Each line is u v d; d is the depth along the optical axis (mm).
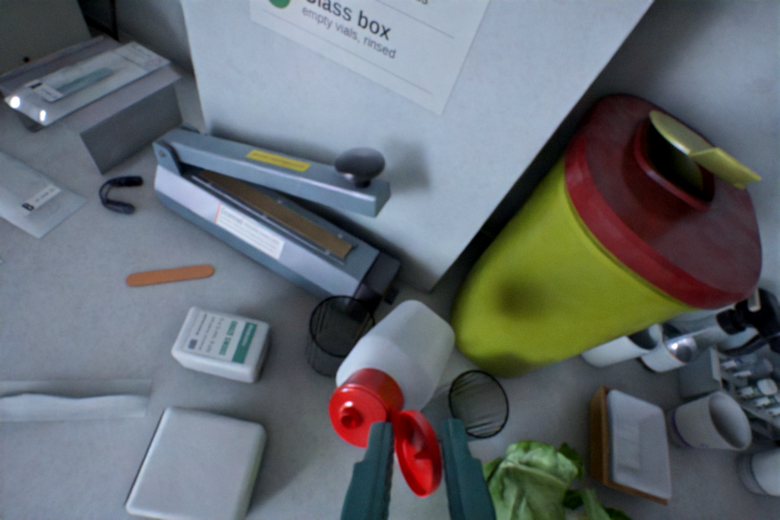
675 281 224
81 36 539
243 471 276
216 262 448
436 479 149
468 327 436
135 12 579
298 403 389
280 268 440
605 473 400
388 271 427
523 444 360
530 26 227
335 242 424
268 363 402
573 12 211
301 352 419
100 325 373
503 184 326
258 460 312
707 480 469
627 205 240
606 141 281
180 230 457
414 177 367
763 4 271
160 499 252
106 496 301
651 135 377
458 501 118
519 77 253
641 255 226
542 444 354
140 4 561
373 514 114
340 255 417
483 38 245
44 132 476
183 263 435
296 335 428
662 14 307
